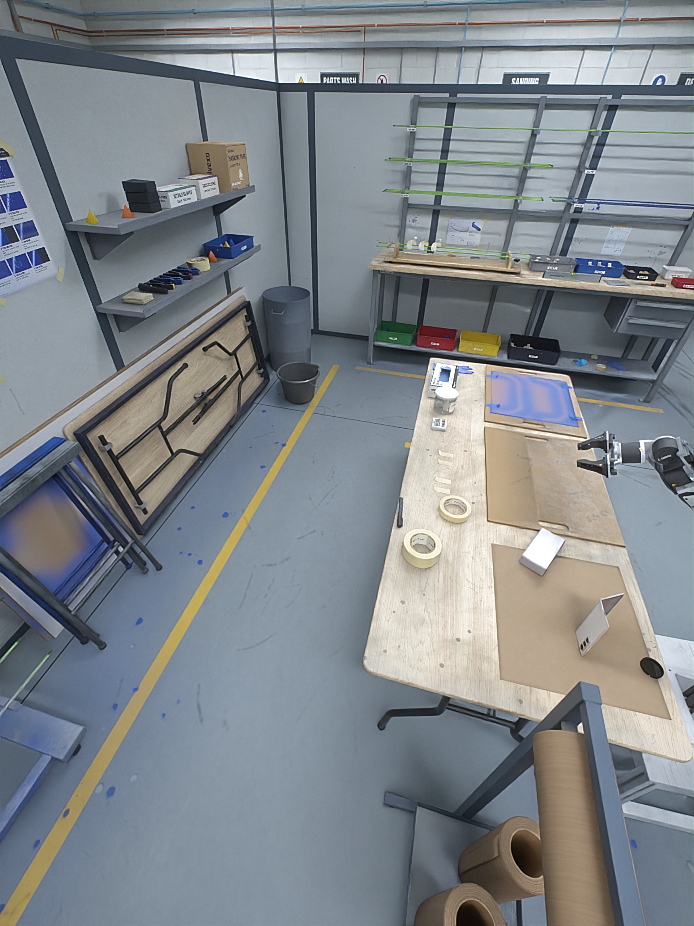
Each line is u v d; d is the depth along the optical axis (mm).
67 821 1361
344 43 4759
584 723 630
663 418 3264
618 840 517
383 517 2413
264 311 3480
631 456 1055
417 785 1449
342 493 2560
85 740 1536
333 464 2771
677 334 3067
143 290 2053
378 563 2164
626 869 497
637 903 476
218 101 2496
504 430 1826
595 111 2807
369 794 1427
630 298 3017
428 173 3278
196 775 1461
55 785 1433
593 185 3061
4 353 1538
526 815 1391
